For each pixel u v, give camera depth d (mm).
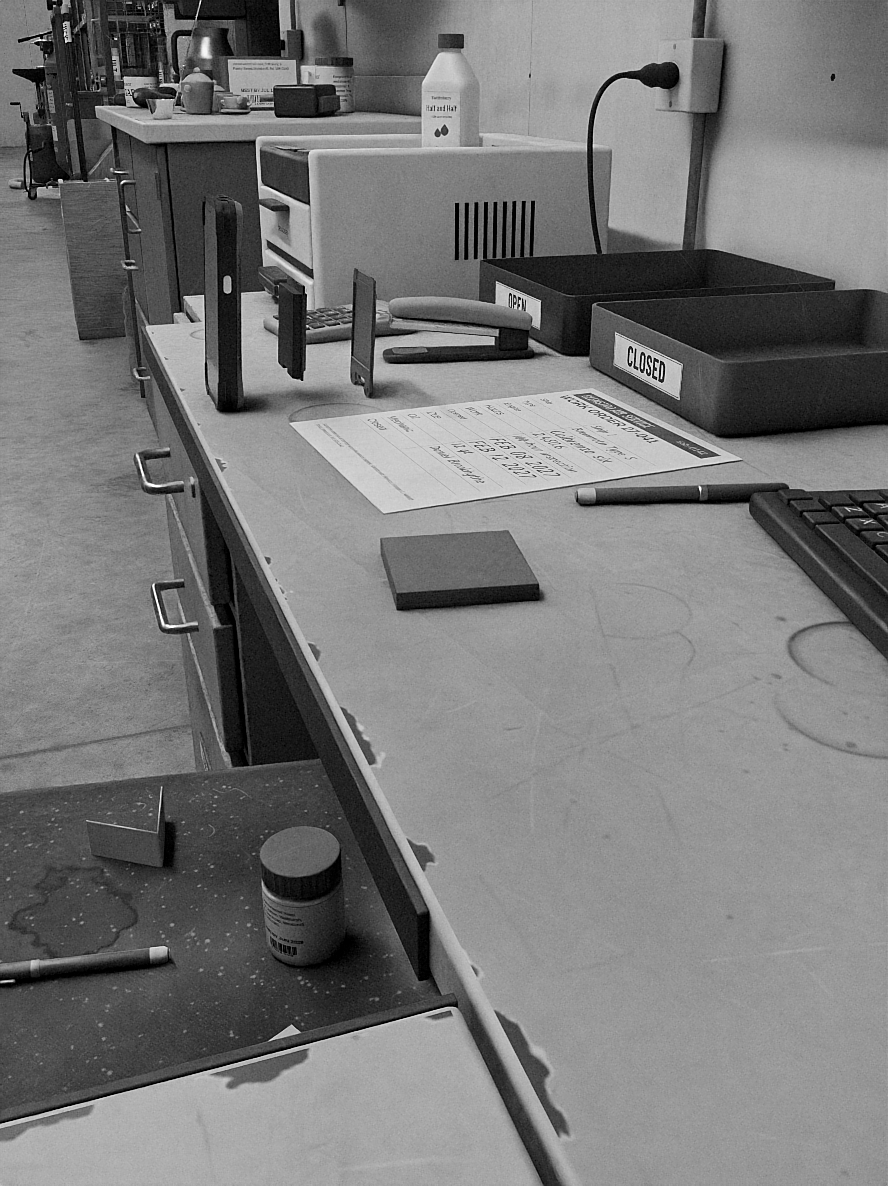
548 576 608
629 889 374
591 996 330
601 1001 328
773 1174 275
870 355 850
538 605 575
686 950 348
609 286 1337
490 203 1380
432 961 370
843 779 433
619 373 985
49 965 690
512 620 559
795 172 1228
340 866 699
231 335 871
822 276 1211
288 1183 273
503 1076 310
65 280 5845
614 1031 318
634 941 351
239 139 2020
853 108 1125
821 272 1211
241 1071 304
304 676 509
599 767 440
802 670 513
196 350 1104
